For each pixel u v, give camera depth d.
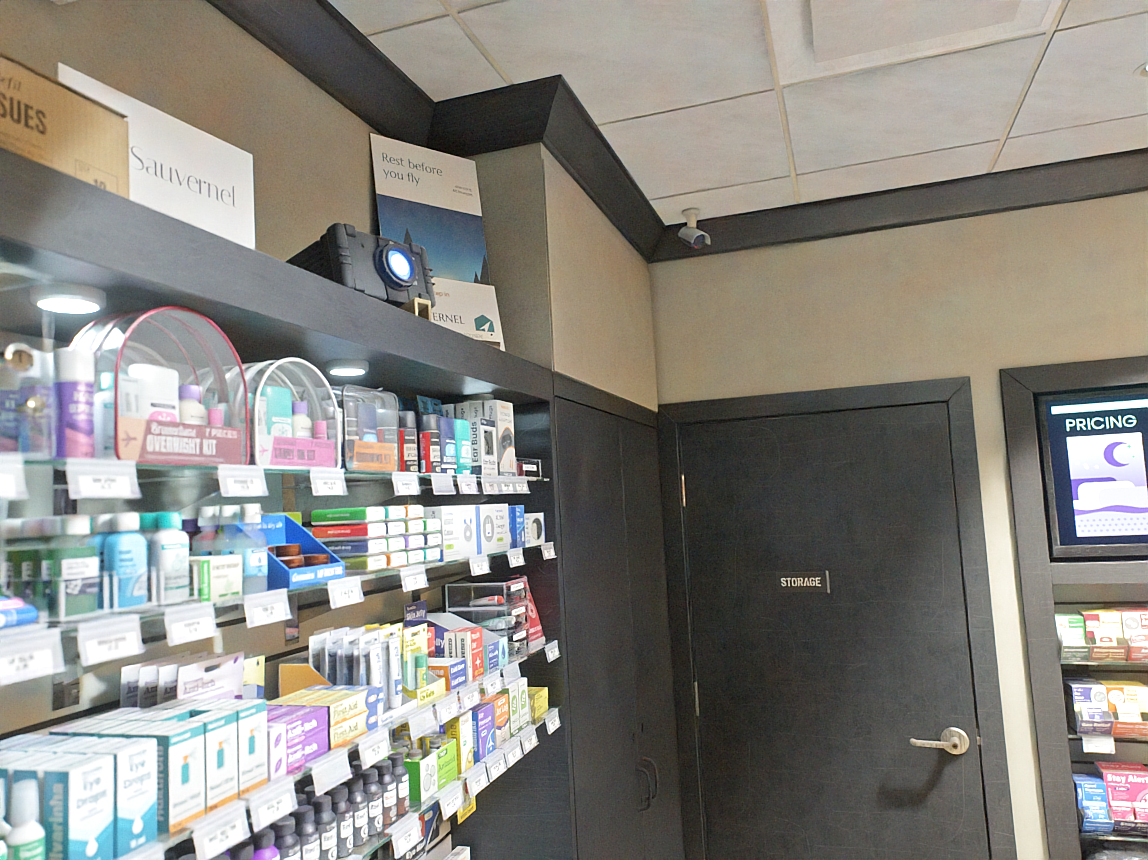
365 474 1.225
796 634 2.901
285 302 1.062
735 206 2.930
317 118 1.745
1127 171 2.662
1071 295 2.736
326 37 1.695
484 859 1.972
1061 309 2.742
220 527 1.231
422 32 1.771
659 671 2.853
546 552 1.909
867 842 2.771
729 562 3.012
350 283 1.365
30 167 0.738
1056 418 2.735
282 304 1.056
